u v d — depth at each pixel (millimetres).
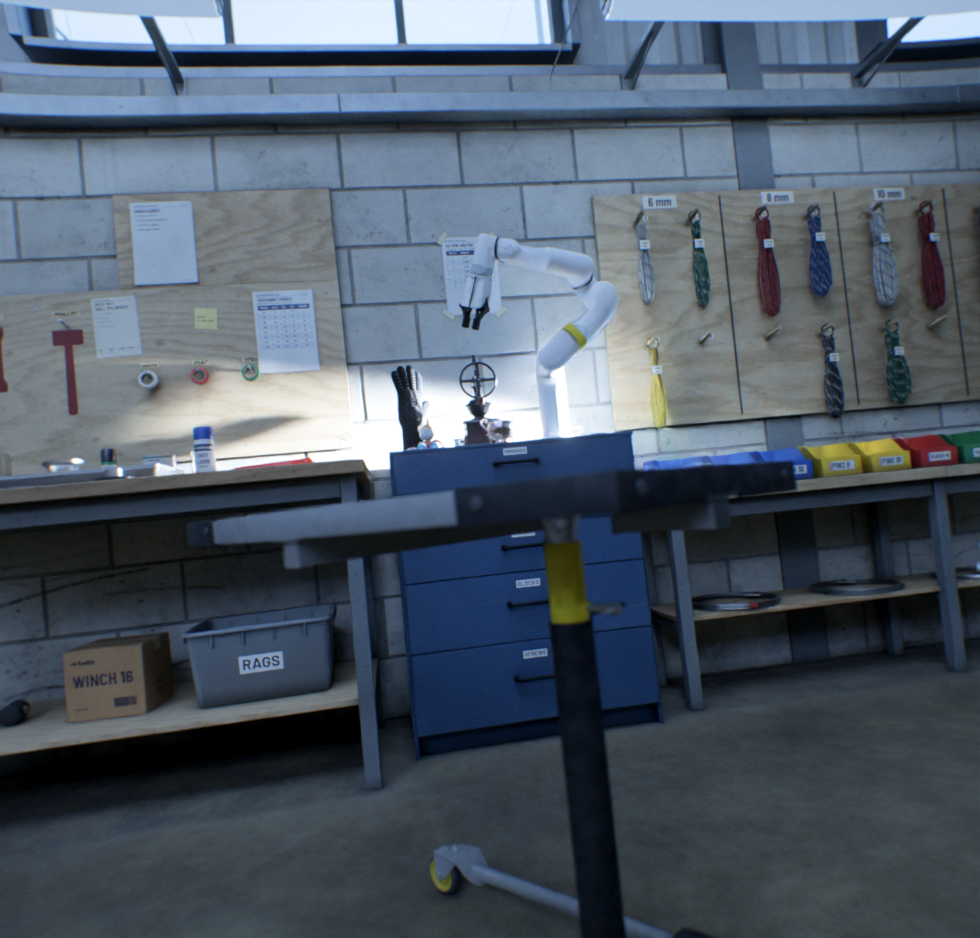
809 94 2950
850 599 2547
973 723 2052
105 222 2590
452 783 1977
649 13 2396
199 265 2612
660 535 2843
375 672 2338
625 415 2822
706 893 1327
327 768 2201
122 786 2223
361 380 2701
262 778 2172
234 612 2590
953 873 1323
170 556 2567
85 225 2580
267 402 2623
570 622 850
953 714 2139
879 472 2518
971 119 3148
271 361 2629
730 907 1276
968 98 3058
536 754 2136
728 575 2880
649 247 2786
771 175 2992
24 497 1861
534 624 2246
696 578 2856
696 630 2845
